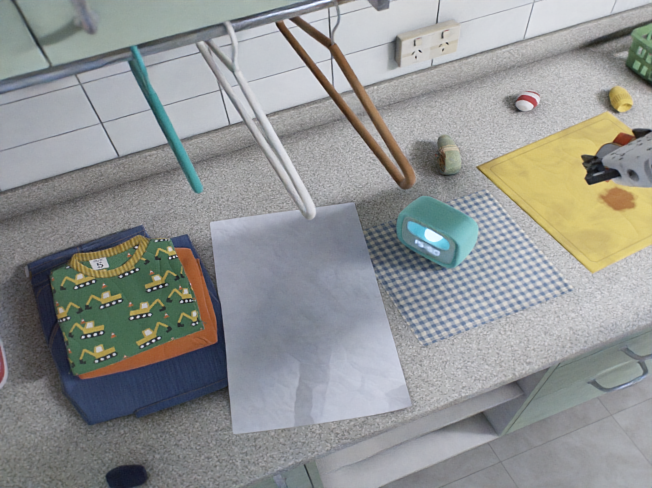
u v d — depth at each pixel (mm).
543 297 1107
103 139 1184
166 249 1087
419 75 1348
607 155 929
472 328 1078
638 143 903
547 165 1273
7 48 607
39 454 980
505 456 1820
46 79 722
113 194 1272
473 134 1333
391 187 1259
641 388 1922
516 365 1038
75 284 1052
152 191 1273
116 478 927
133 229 1189
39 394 1036
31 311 1125
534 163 1277
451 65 1360
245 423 997
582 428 1859
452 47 1294
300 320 1097
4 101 1040
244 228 1212
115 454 977
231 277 1150
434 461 1708
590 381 1551
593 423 1866
